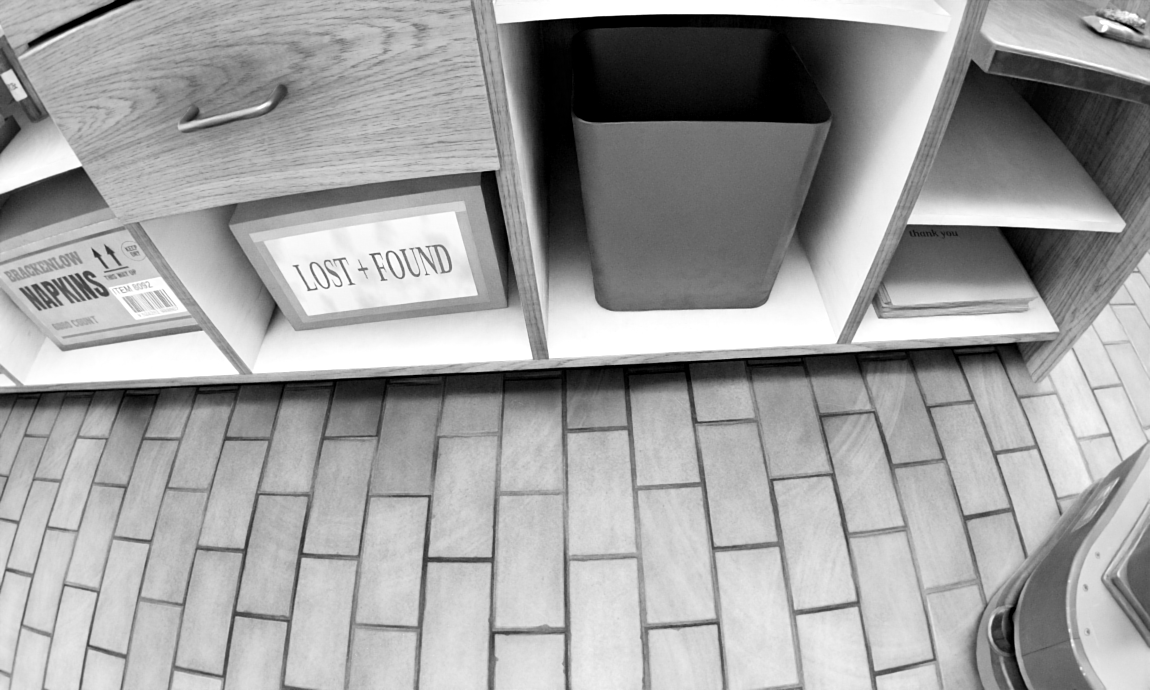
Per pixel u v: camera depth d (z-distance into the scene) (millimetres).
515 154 562
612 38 768
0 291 836
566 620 746
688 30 752
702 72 803
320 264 798
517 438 913
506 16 464
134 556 811
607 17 971
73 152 530
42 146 565
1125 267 643
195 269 725
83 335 904
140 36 399
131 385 890
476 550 811
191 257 715
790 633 709
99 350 930
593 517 830
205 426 958
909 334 832
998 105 805
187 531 839
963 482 805
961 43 439
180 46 415
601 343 859
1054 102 744
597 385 960
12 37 360
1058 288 809
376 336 896
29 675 669
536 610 756
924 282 834
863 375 935
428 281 847
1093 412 844
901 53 546
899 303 813
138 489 886
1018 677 537
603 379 966
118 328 901
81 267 771
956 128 758
